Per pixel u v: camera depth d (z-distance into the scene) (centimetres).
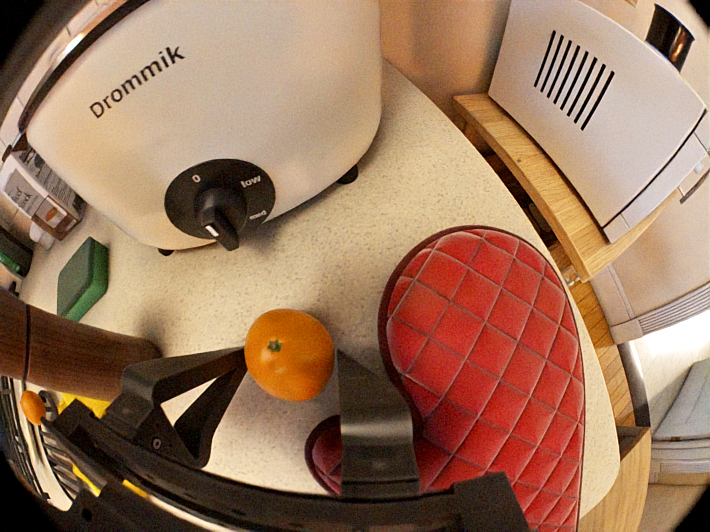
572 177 31.8
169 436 6.0
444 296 13.6
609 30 11.7
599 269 27.8
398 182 20.4
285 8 6.8
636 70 11.9
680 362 71.0
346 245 18.3
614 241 26.9
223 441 12.7
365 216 19.2
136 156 8.5
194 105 8.2
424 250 15.5
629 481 12.0
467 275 14.0
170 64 6.0
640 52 9.5
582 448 9.5
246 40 7.1
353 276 17.3
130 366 6.3
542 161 36.2
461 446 10.2
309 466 10.9
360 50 11.6
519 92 34.4
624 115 17.5
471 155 21.5
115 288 17.7
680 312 46.5
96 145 6.6
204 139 9.9
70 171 7.0
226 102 9.0
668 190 14.9
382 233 18.5
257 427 13.3
